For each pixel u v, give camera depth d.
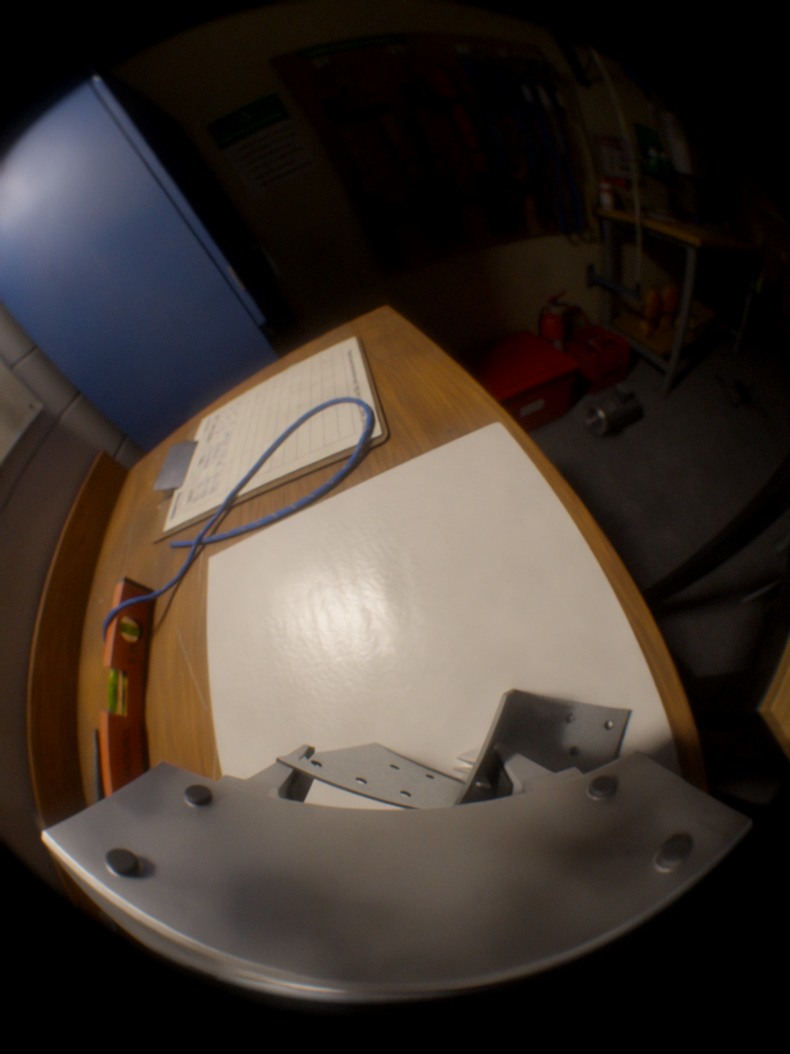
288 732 0.136
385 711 0.128
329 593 0.179
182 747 0.146
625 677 0.090
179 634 0.208
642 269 0.941
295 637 0.170
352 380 0.298
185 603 0.225
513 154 0.541
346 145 0.491
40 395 0.310
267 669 0.164
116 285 0.297
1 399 0.209
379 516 0.197
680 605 0.617
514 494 0.167
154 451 0.480
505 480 0.174
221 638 0.189
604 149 0.380
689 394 0.946
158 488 0.325
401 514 0.191
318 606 0.177
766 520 0.143
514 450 0.183
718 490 0.692
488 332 1.240
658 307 0.850
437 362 0.271
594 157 0.461
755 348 0.733
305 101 0.337
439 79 0.259
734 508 0.617
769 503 0.134
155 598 0.246
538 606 0.129
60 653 0.225
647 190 0.506
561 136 0.390
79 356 0.351
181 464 0.351
